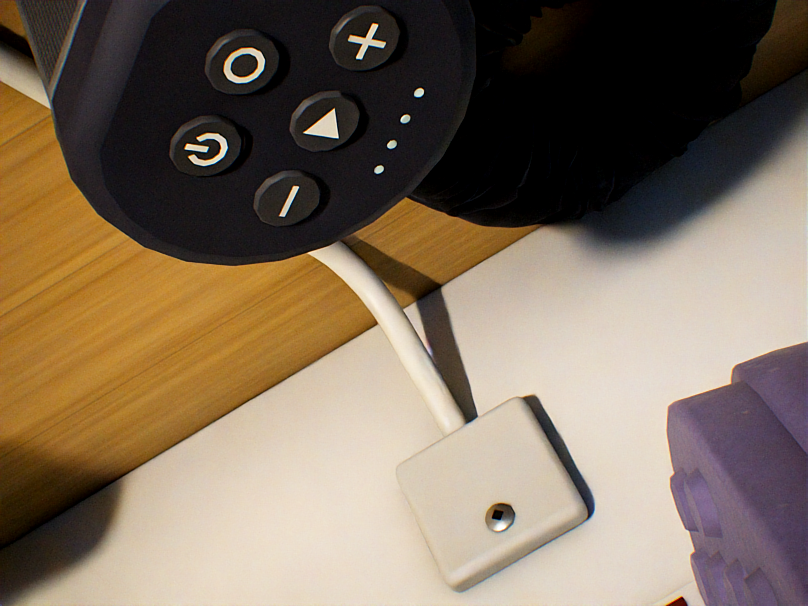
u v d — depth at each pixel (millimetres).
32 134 333
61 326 378
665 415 370
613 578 351
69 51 227
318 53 228
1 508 420
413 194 364
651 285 393
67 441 410
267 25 220
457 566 359
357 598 375
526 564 362
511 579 362
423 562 374
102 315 381
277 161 240
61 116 228
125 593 404
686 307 385
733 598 58
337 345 424
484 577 361
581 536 361
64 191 348
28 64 312
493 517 360
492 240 417
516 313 405
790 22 399
